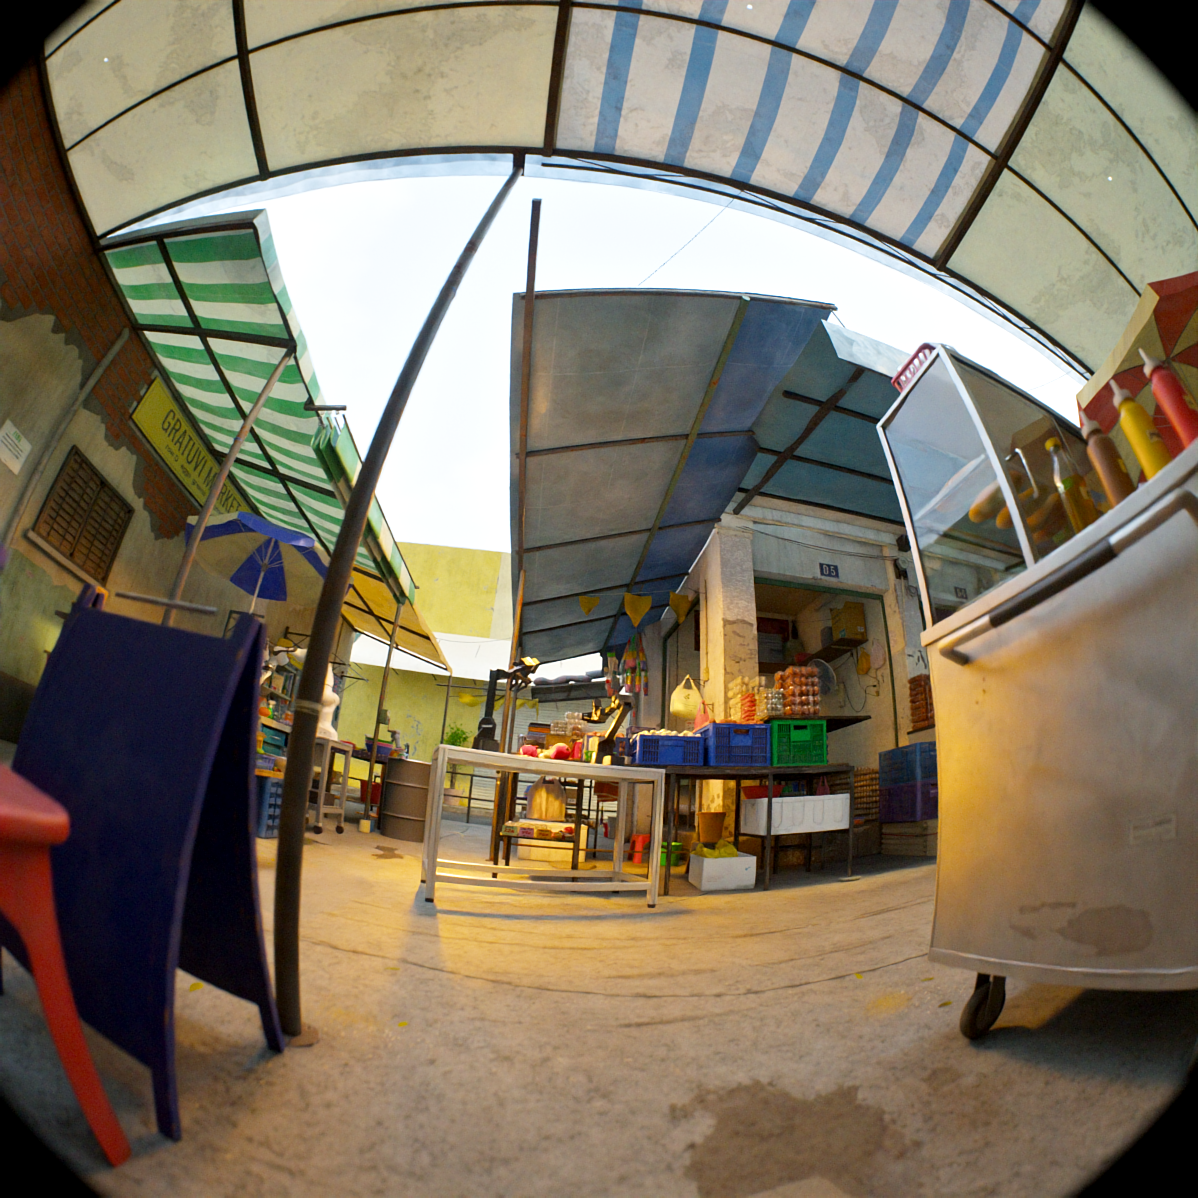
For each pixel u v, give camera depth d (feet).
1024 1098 0.622
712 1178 0.887
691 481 12.614
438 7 2.753
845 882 8.015
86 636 1.536
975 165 3.790
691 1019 2.710
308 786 2.320
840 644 17.375
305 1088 1.191
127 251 4.972
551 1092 1.677
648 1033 2.496
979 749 2.129
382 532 11.088
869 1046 1.802
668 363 8.688
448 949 4.042
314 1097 1.146
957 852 2.069
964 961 1.653
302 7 2.102
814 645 21.028
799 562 15.573
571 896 7.698
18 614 5.043
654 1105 1.554
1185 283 1.531
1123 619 1.255
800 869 10.600
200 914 1.546
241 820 1.678
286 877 2.034
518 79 4.072
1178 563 0.931
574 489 11.599
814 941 4.445
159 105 2.605
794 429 10.680
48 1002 0.333
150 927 0.962
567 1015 2.789
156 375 8.456
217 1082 0.914
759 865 11.349
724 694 13.202
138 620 1.657
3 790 0.557
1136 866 0.849
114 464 7.720
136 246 4.901
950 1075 1.147
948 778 2.334
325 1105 1.115
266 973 1.543
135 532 8.960
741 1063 1.945
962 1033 1.448
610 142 5.131
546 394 8.729
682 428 10.736
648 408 9.739
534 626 18.568
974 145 3.414
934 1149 0.625
